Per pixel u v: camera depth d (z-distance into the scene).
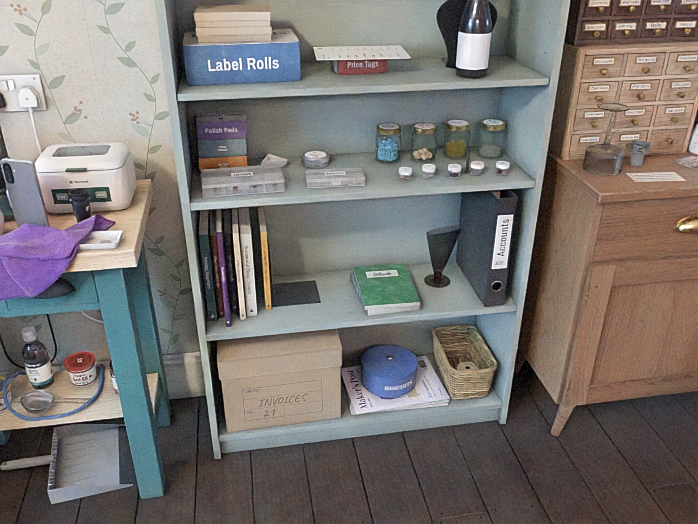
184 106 1.580
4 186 1.511
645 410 2.044
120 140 1.694
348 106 1.727
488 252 1.719
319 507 1.719
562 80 1.651
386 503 1.730
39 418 1.708
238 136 1.609
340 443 1.920
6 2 1.504
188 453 1.885
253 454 1.881
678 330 1.756
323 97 1.705
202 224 1.651
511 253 1.798
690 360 1.817
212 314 1.712
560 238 1.725
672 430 1.967
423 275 1.930
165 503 1.729
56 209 1.496
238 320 1.725
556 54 1.470
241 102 1.675
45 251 1.335
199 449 1.899
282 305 1.784
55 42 1.560
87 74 1.606
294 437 1.901
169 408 1.990
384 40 1.662
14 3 1.507
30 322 1.896
